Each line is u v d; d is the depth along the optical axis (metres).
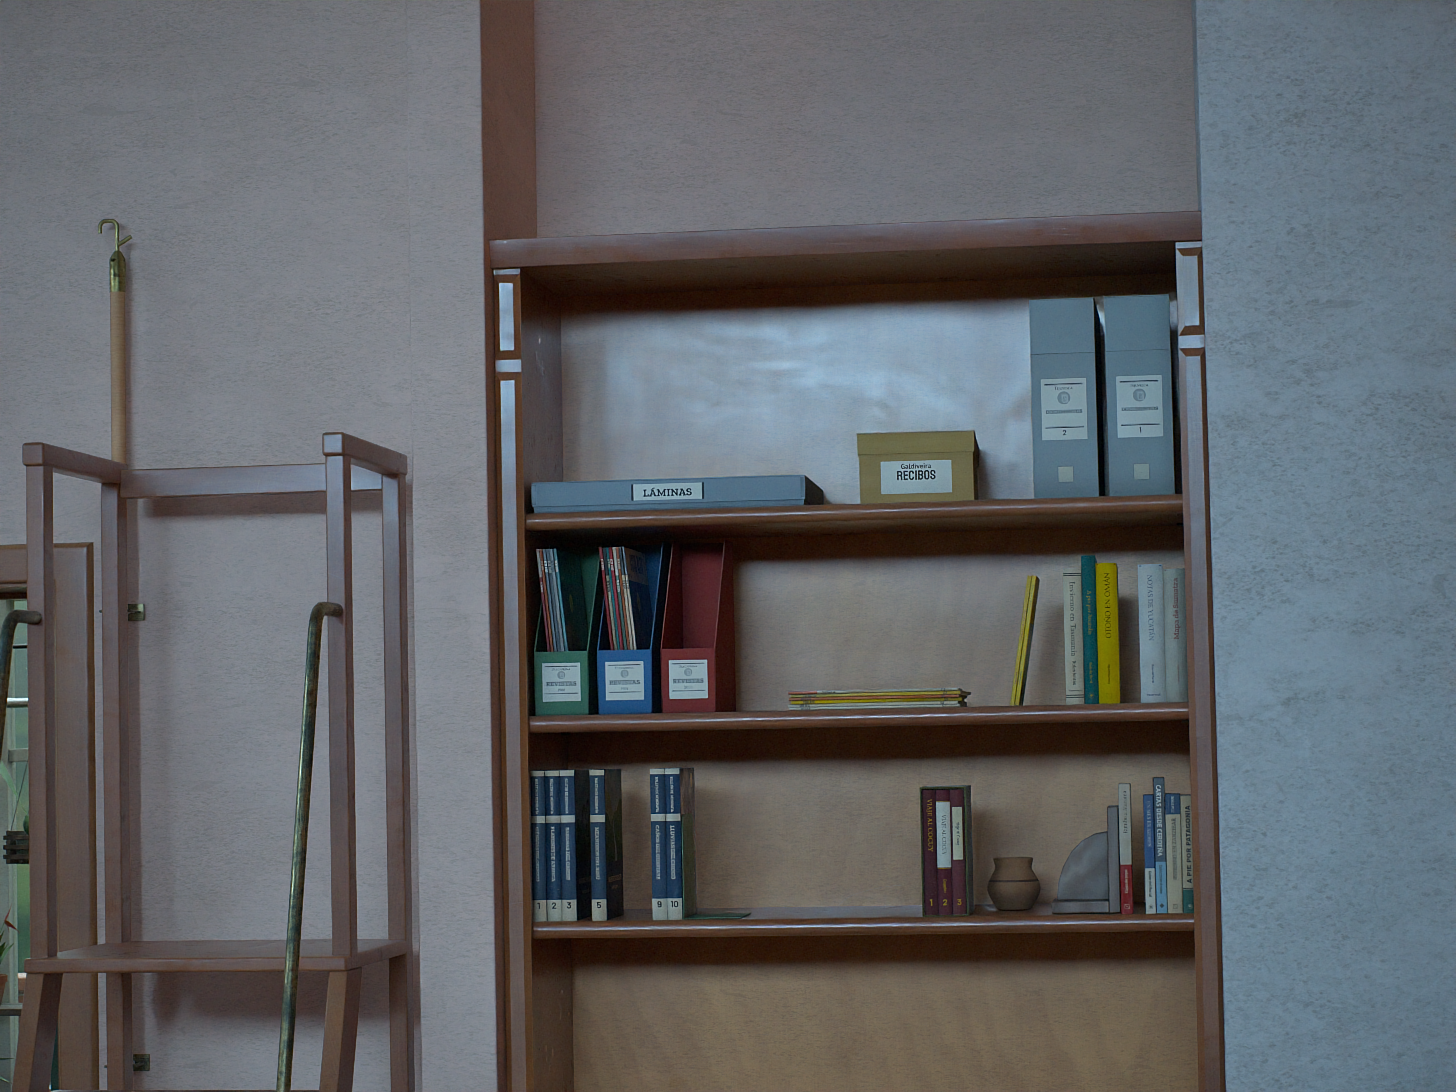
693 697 5.231
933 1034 5.490
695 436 5.603
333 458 5.121
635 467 5.615
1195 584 5.083
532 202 5.636
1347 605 4.997
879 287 5.573
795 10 5.629
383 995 5.633
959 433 5.205
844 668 5.545
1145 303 5.218
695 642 5.476
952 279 5.531
